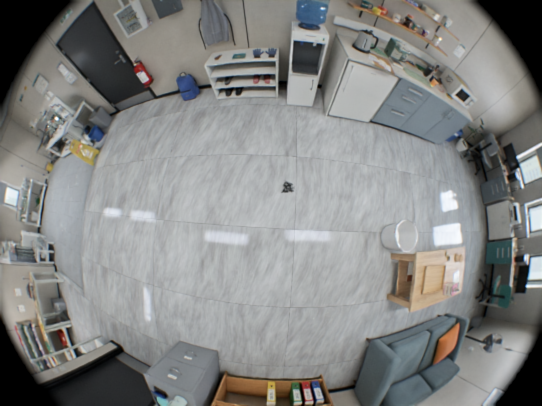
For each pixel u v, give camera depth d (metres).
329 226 1.579
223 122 1.804
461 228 1.541
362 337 1.355
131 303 1.414
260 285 1.486
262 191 1.644
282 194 1.637
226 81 1.655
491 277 1.289
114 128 1.898
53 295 1.096
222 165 1.699
